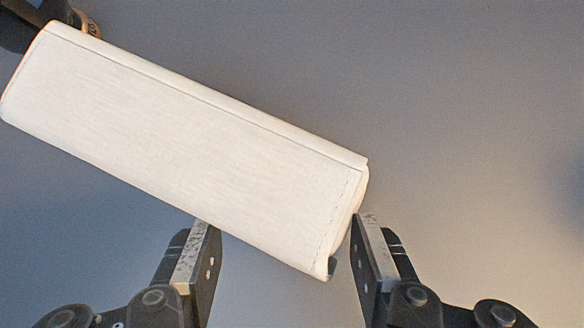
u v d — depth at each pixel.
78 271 0.241
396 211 0.230
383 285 0.096
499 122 0.231
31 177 0.252
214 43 0.254
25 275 0.244
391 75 0.241
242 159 0.104
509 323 0.081
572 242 0.219
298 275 0.230
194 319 0.100
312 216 0.099
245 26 0.254
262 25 0.253
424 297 0.087
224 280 0.233
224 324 0.229
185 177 0.105
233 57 0.251
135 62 0.114
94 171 0.249
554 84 0.232
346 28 0.247
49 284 0.242
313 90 0.244
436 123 0.235
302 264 0.101
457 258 0.223
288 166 0.103
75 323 0.081
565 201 0.222
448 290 0.221
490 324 0.082
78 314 0.083
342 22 0.248
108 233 0.243
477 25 0.240
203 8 0.258
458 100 0.235
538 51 0.235
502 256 0.221
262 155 0.104
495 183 0.227
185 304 0.093
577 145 0.226
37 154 0.254
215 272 0.122
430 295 0.090
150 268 0.238
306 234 0.099
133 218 0.243
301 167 0.102
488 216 0.225
